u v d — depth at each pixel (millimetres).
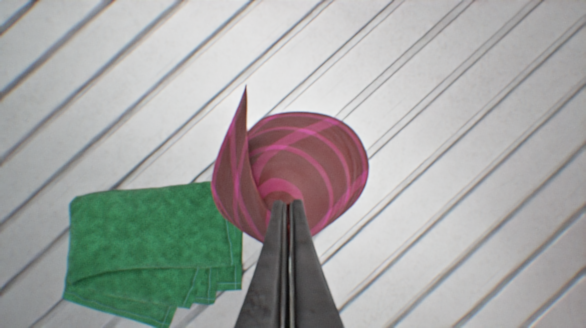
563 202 464
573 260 464
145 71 447
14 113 442
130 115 458
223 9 450
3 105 442
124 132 446
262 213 169
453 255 459
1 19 442
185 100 449
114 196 421
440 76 459
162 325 444
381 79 468
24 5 444
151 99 447
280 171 193
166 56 448
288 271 123
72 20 444
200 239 419
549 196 463
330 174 258
